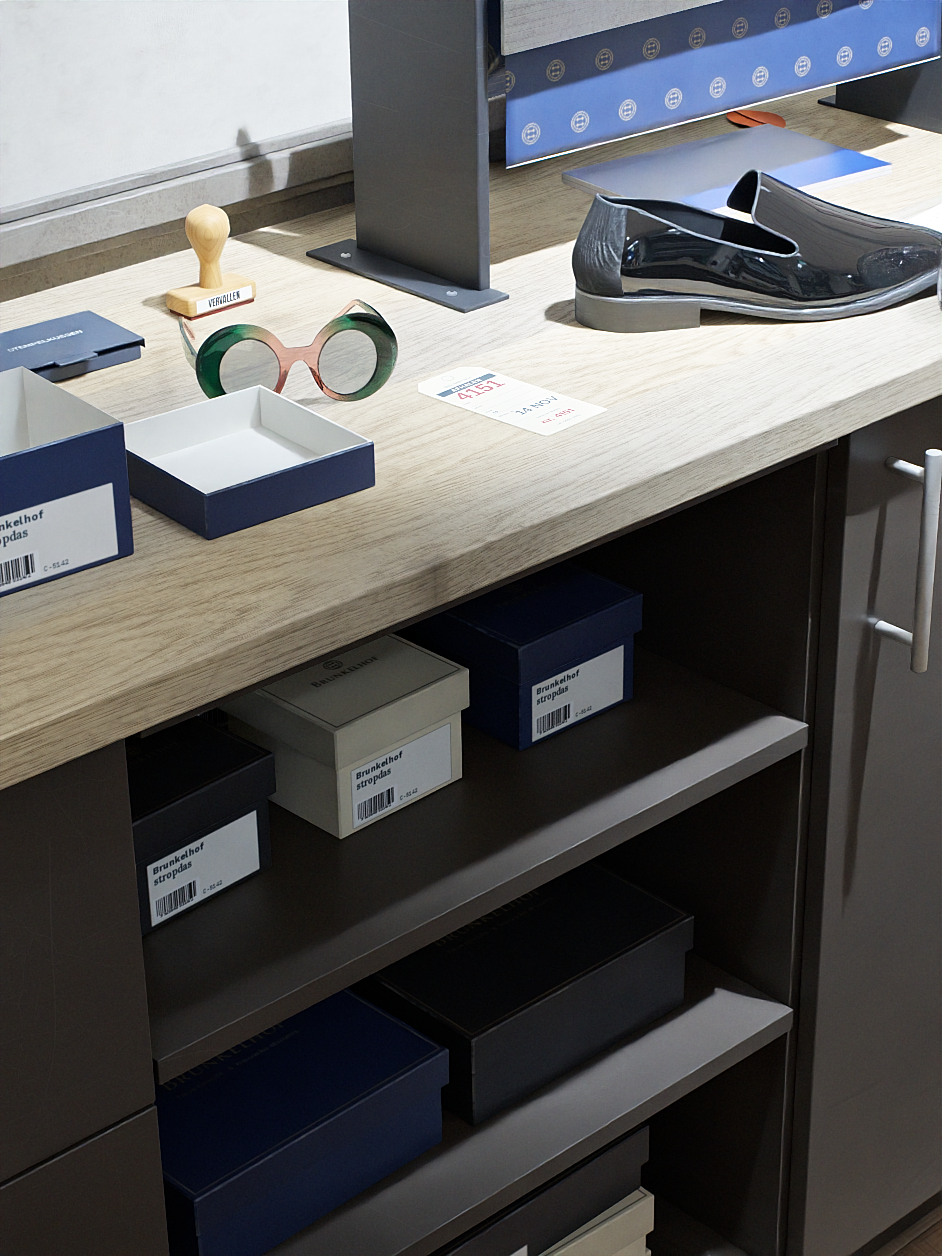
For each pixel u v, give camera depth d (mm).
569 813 1745
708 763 1803
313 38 1998
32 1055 1416
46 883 1381
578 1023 1886
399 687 1728
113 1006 1446
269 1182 1697
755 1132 2049
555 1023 1859
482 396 1699
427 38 1825
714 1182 2111
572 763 1806
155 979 1578
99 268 1930
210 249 1830
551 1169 1814
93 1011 1436
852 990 1988
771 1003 1972
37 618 1420
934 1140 2160
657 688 1902
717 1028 1944
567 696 1835
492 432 1646
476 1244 1857
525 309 1848
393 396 1703
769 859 1931
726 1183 2099
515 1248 1901
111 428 1450
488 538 1504
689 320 1806
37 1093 1428
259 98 1981
